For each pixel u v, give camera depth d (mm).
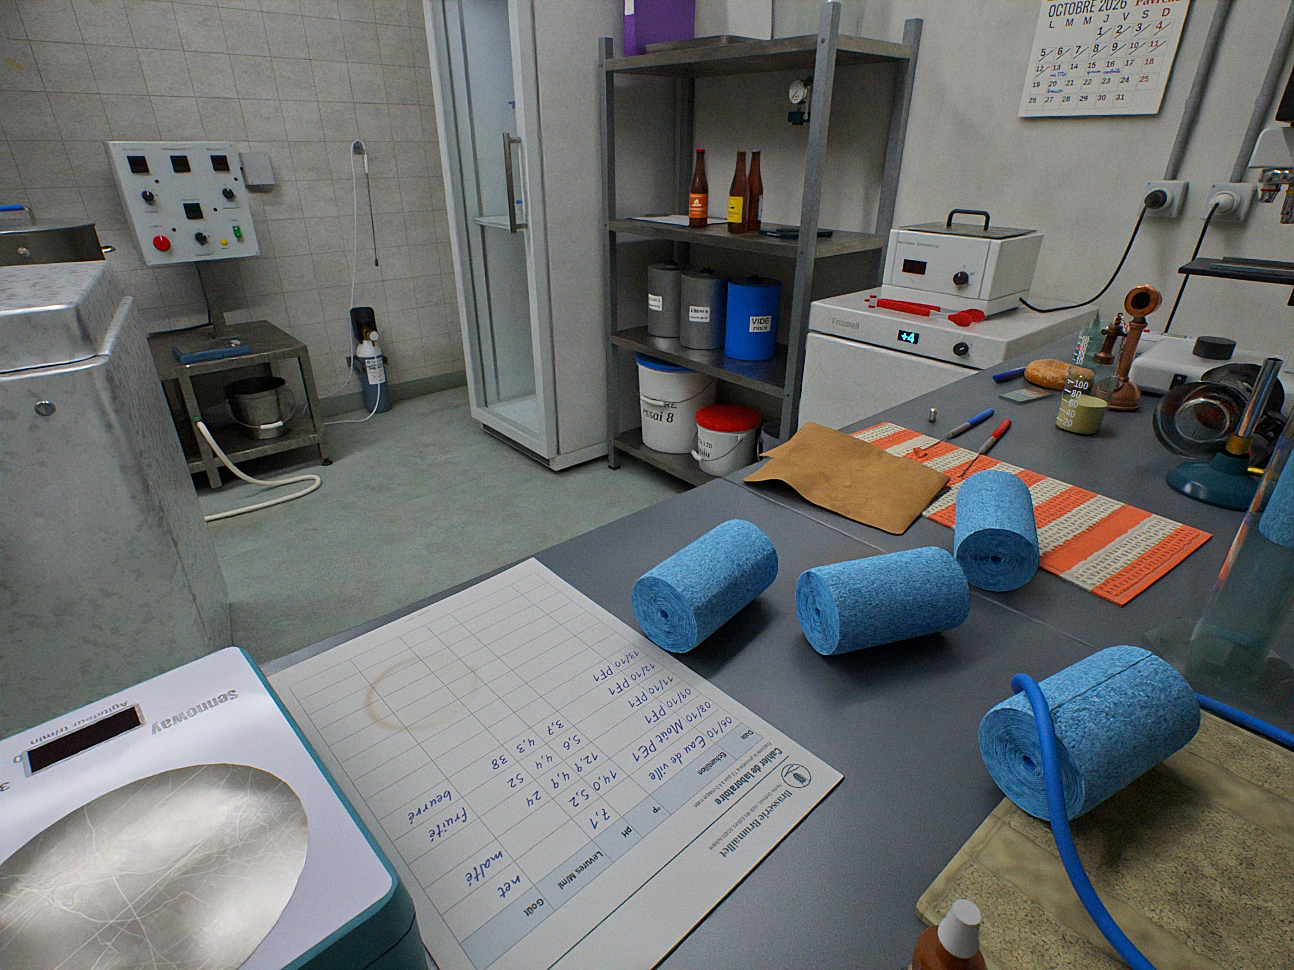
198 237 2533
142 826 274
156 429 1478
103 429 1176
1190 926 305
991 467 739
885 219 2030
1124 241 1639
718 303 2346
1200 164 1497
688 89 2443
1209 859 334
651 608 469
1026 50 1676
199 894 250
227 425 2877
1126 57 1525
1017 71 1703
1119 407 897
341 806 283
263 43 2721
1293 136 816
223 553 2260
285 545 2306
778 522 635
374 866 260
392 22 2988
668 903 316
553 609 513
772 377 2133
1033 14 1644
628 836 346
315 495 2630
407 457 2946
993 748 366
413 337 3525
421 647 474
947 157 1885
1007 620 507
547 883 324
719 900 317
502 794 368
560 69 2205
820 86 1676
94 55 2424
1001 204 1817
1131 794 367
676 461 2585
